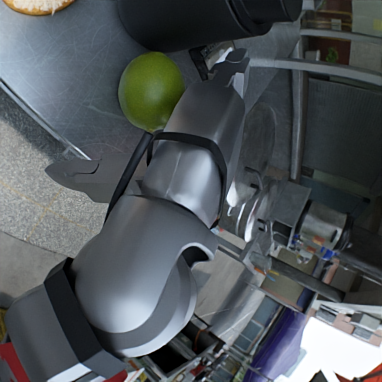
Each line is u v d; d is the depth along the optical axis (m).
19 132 0.637
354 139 4.373
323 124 4.715
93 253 0.069
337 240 0.944
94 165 0.115
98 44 0.132
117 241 0.069
